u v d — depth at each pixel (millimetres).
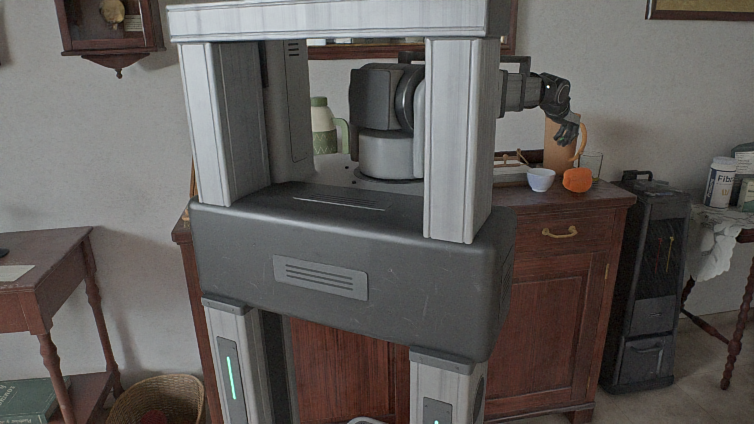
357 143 891
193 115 671
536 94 1085
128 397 1684
